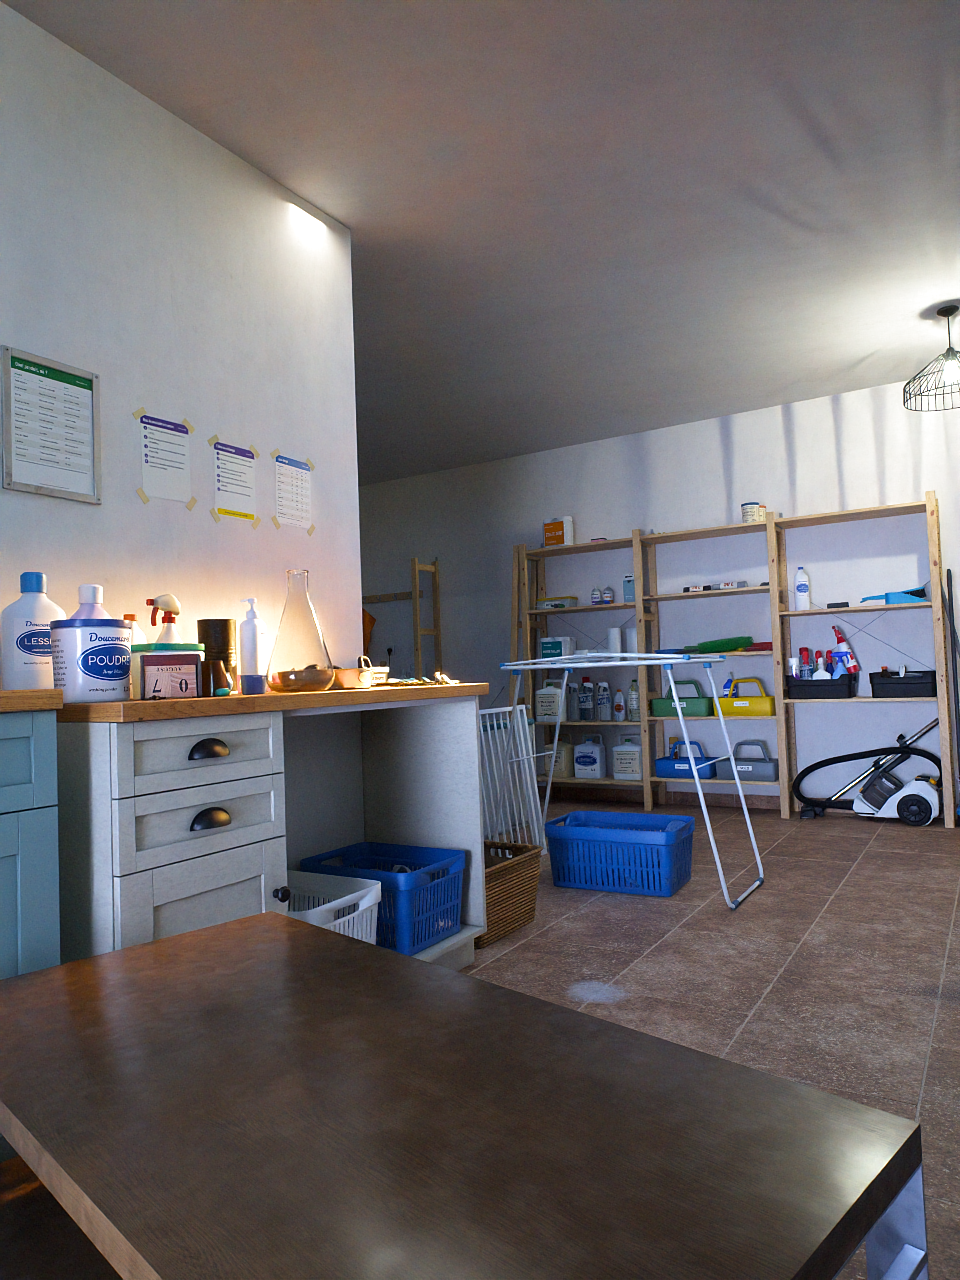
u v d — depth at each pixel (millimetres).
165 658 1713
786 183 2798
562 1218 694
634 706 5392
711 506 5413
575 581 5915
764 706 4936
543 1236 673
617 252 3219
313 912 1976
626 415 5290
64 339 2034
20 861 1417
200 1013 1156
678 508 5528
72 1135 851
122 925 1517
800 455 5128
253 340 2562
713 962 2533
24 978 1323
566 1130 827
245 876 1766
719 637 5372
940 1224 1325
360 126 2430
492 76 2246
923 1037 1980
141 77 2202
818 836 4307
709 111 2421
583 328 3922
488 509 6305
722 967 2488
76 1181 772
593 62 2208
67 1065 1011
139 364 2211
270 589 2567
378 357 4183
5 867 1403
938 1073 1806
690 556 5481
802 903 3119
